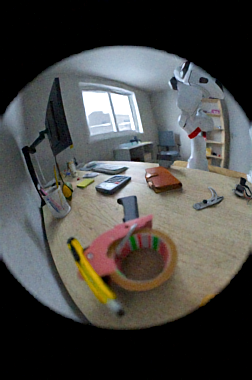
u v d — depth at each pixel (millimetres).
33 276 64
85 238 213
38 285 56
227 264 64
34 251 127
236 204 160
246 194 157
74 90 805
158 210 256
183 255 129
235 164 1220
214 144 1560
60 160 1055
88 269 82
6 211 94
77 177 691
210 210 193
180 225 193
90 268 86
